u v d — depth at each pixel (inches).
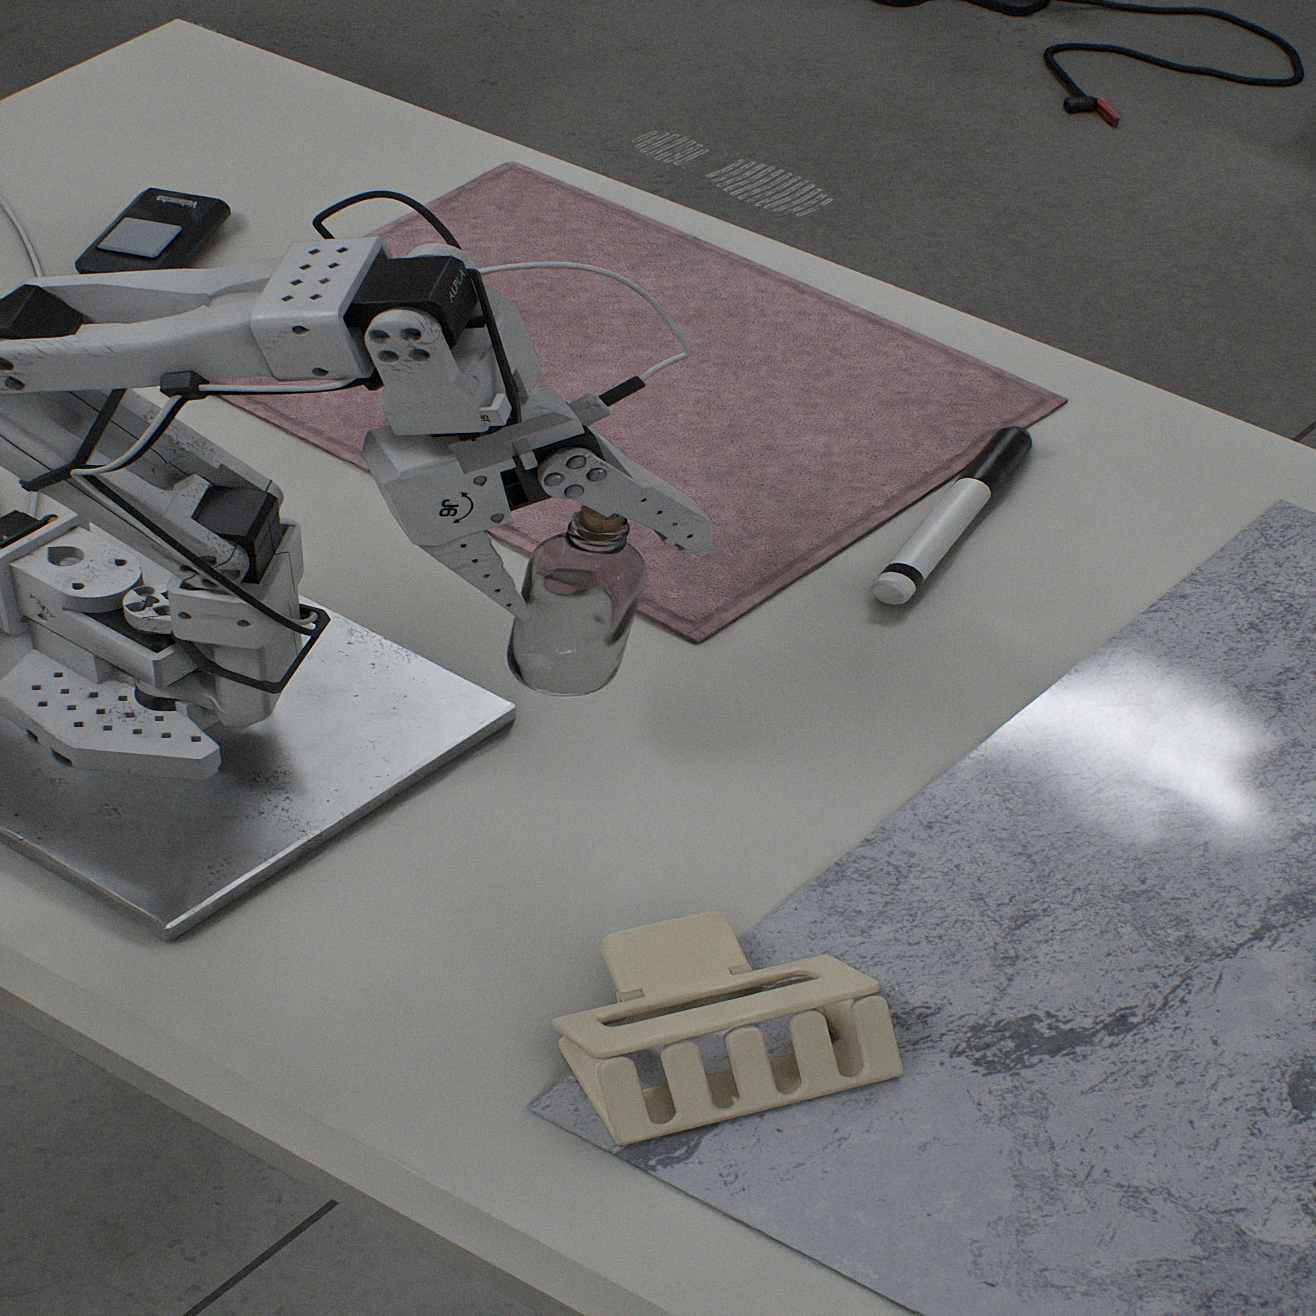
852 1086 40.15
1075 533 49.61
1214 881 43.52
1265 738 45.88
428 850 43.55
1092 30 124.22
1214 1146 39.74
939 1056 40.81
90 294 38.67
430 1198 38.93
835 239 111.28
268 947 41.99
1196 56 122.92
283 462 50.31
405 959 41.92
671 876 43.33
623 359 52.68
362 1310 74.18
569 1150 39.44
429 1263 75.38
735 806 44.46
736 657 46.98
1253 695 46.62
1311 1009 41.67
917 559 48.06
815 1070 39.91
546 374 52.27
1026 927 42.70
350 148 57.88
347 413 51.22
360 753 44.43
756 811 44.40
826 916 42.74
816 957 41.57
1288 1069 40.82
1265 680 46.90
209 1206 76.48
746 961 41.56
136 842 42.87
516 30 122.40
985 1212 38.79
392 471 38.12
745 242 55.82
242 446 50.61
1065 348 106.51
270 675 42.67
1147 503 50.29
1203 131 118.31
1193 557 49.25
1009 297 108.81
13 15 122.28
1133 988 41.87
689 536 40.81
